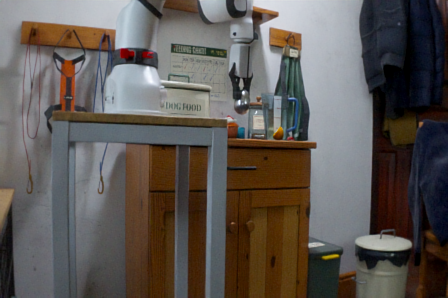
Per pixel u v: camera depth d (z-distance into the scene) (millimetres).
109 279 1739
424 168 1949
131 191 1645
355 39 2428
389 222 2565
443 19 2330
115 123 855
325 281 1816
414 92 2148
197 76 1934
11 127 1543
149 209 1412
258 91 2096
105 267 1731
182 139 875
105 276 1731
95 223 1713
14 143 1550
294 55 2105
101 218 1725
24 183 1569
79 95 1679
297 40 2190
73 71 1626
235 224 1519
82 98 1686
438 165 1817
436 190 1769
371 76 2262
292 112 2089
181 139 874
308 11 2252
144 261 1461
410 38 2168
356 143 2429
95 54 1710
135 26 976
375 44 2258
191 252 1480
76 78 1672
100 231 1723
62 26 1622
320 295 1806
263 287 1628
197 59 1933
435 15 2166
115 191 1755
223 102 2002
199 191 1509
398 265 1708
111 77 979
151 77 946
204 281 1505
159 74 1849
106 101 977
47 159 1616
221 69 1993
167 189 1430
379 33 2109
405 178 2492
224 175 904
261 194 1612
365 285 1778
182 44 1897
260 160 1608
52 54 1622
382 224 2594
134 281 1599
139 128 844
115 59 983
